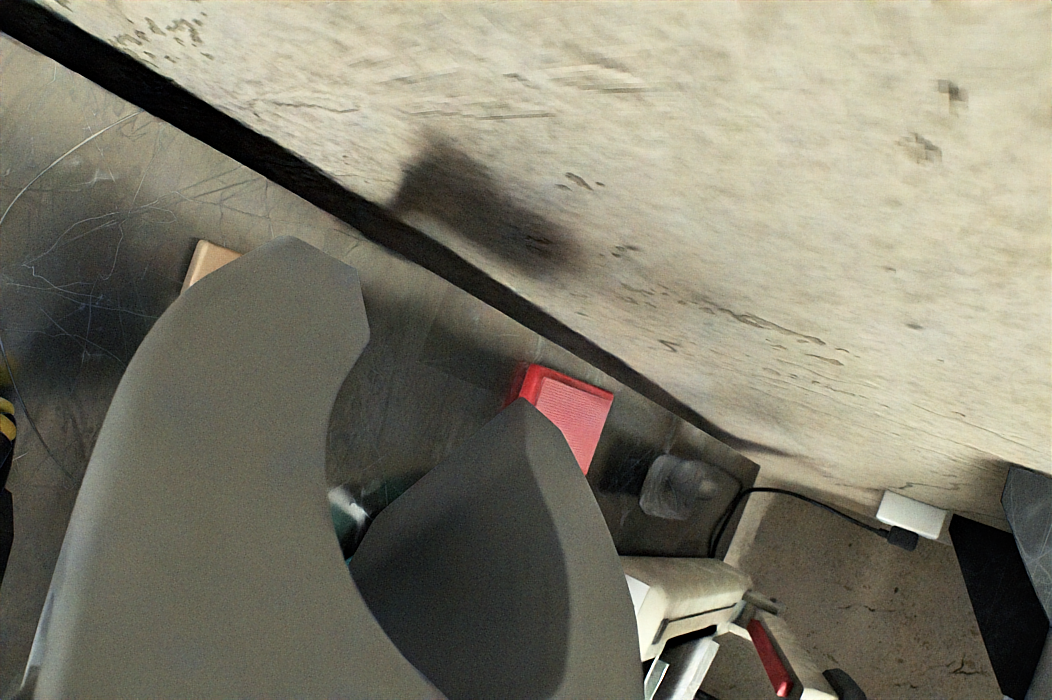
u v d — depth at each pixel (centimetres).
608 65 10.5
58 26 17.7
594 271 25.6
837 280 15.1
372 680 5.0
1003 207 8.2
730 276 18.9
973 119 6.9
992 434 21.2
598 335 41.7
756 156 11.3
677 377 45.6
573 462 11.8
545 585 8.5
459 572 10.3
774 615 60.5
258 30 13.9
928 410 22.8
